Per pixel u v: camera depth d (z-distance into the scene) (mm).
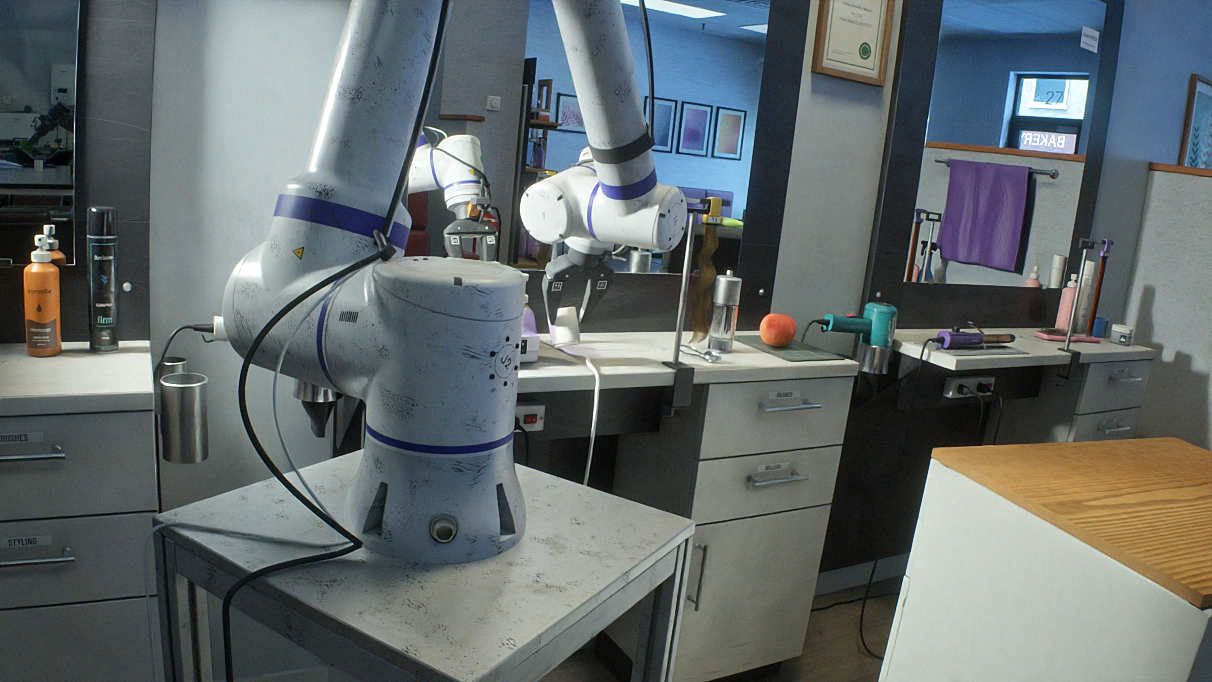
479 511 868
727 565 1910
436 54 934
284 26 1520
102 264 1364
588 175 1385
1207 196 2810
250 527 879
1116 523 1300
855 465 2521
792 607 2056
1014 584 1401
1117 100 2800
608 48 1097
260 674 1815
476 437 857
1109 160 2853
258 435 1690
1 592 1196
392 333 830
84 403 1193
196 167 1510
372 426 871
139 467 1261
